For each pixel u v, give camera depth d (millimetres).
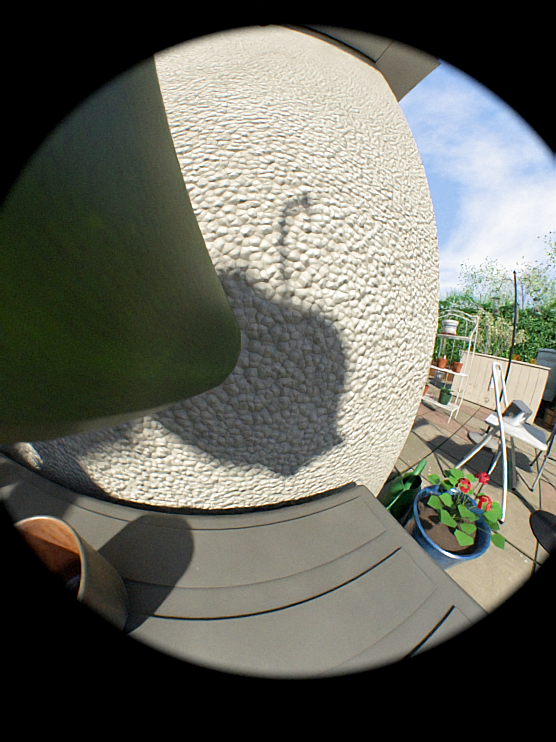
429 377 3715
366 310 168
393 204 159
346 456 205
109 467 98
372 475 249
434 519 264
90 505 57
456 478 302
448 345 4047
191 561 61
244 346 134
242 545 92
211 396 131
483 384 1658
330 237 140
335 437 188
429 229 194
